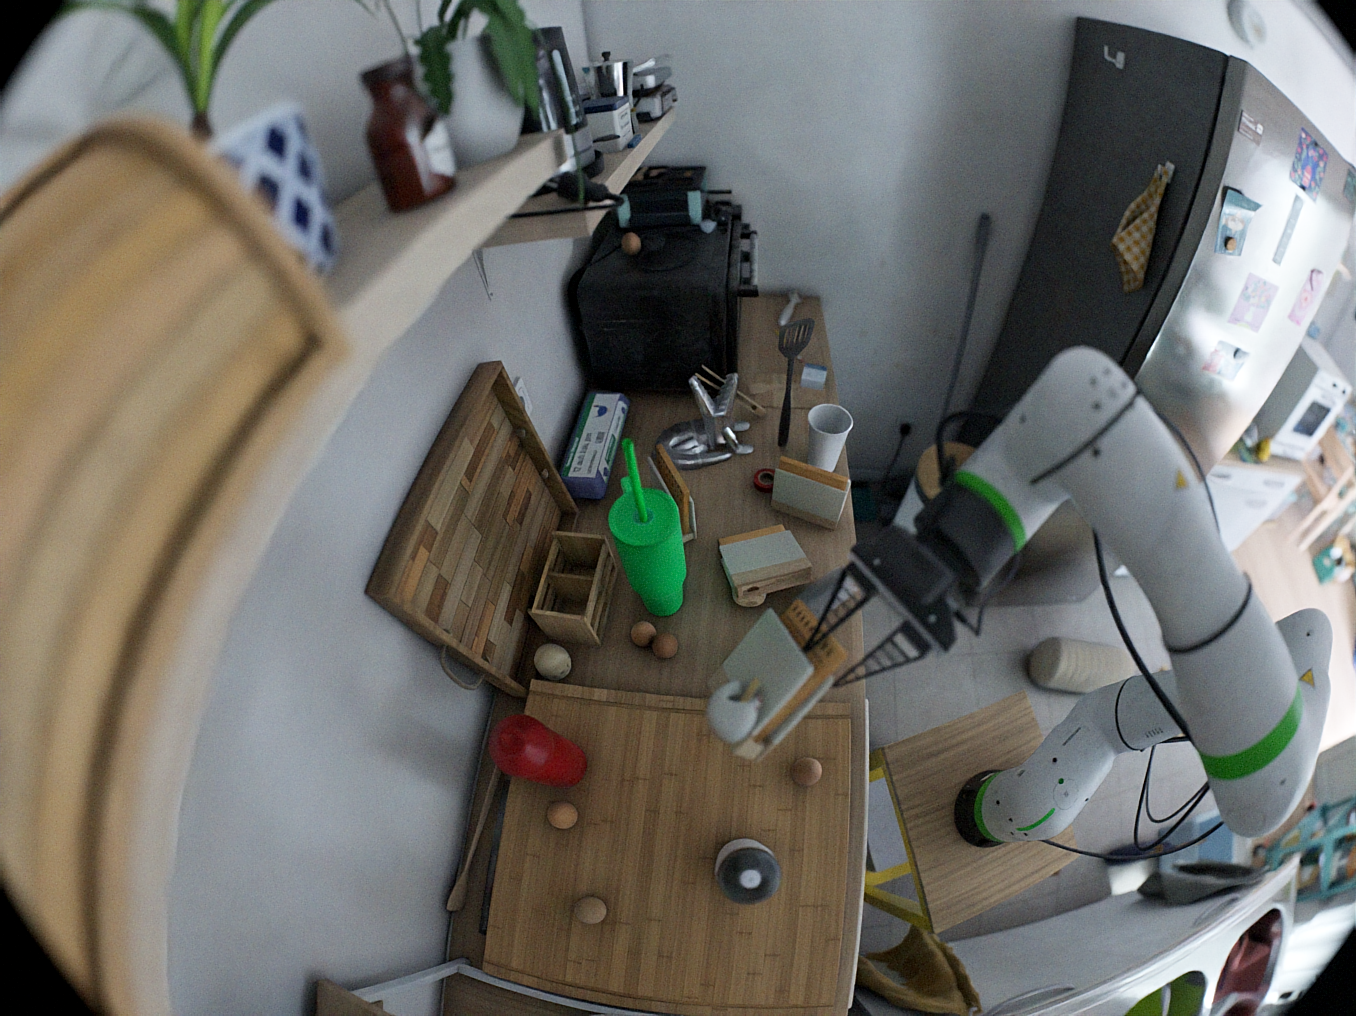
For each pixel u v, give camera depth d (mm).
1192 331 648
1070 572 1437
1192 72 324
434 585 602
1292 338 525
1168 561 253
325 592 418
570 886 549
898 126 1014
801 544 949
